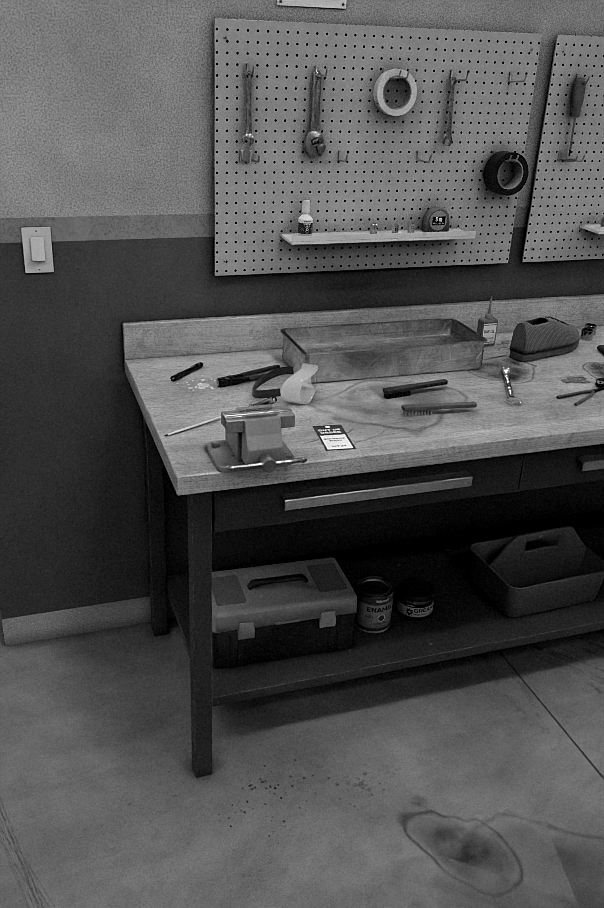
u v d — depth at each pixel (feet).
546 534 8.642
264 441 5.744
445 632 8.223
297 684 7.540
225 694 7.340
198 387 7.259
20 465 7.955
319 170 7.586
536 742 7.855
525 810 7.162
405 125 7.660
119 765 7.406
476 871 6.622
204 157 7.302
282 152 7.415
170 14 6.755
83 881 6.402
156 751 7.565
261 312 8.068
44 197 7.034
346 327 8.040
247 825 6.910
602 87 8.110
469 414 6.997
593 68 7.999
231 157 7.296
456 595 8.769
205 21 6.856
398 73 7.329
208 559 6.399
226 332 7.966
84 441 8.055
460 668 8.721
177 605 8.422
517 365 8.078
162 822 6.901
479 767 7.559
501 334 8.887
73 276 7.377
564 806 7.216
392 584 8.182
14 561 8.356
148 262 7.530
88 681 8.320
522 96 7.894
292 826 6.920
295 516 6.504
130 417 8.100
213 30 6.903
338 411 6.938
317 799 7.172
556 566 8.897
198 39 6.896
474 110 7.805
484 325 8.390
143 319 7.735
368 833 6.891
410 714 8.106
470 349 7.809
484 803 7.208
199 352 7.965
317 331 7.962
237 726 7.874
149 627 9.094
